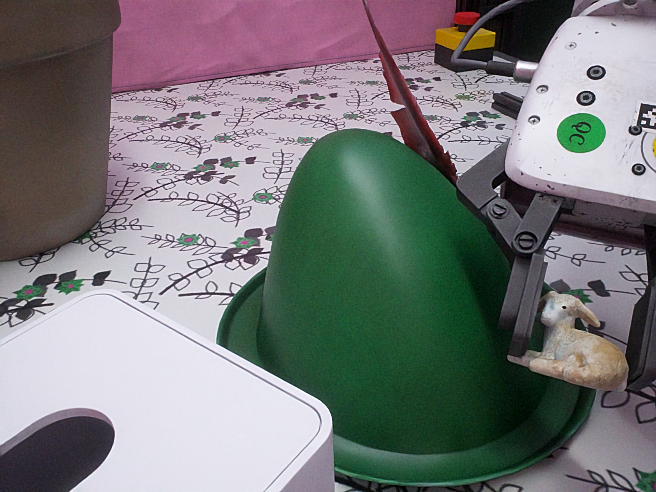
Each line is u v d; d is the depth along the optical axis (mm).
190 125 757
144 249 503
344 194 324
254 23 918
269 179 614
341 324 315
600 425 330
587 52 282
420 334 307
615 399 346
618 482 299
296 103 820
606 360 228
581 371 226
